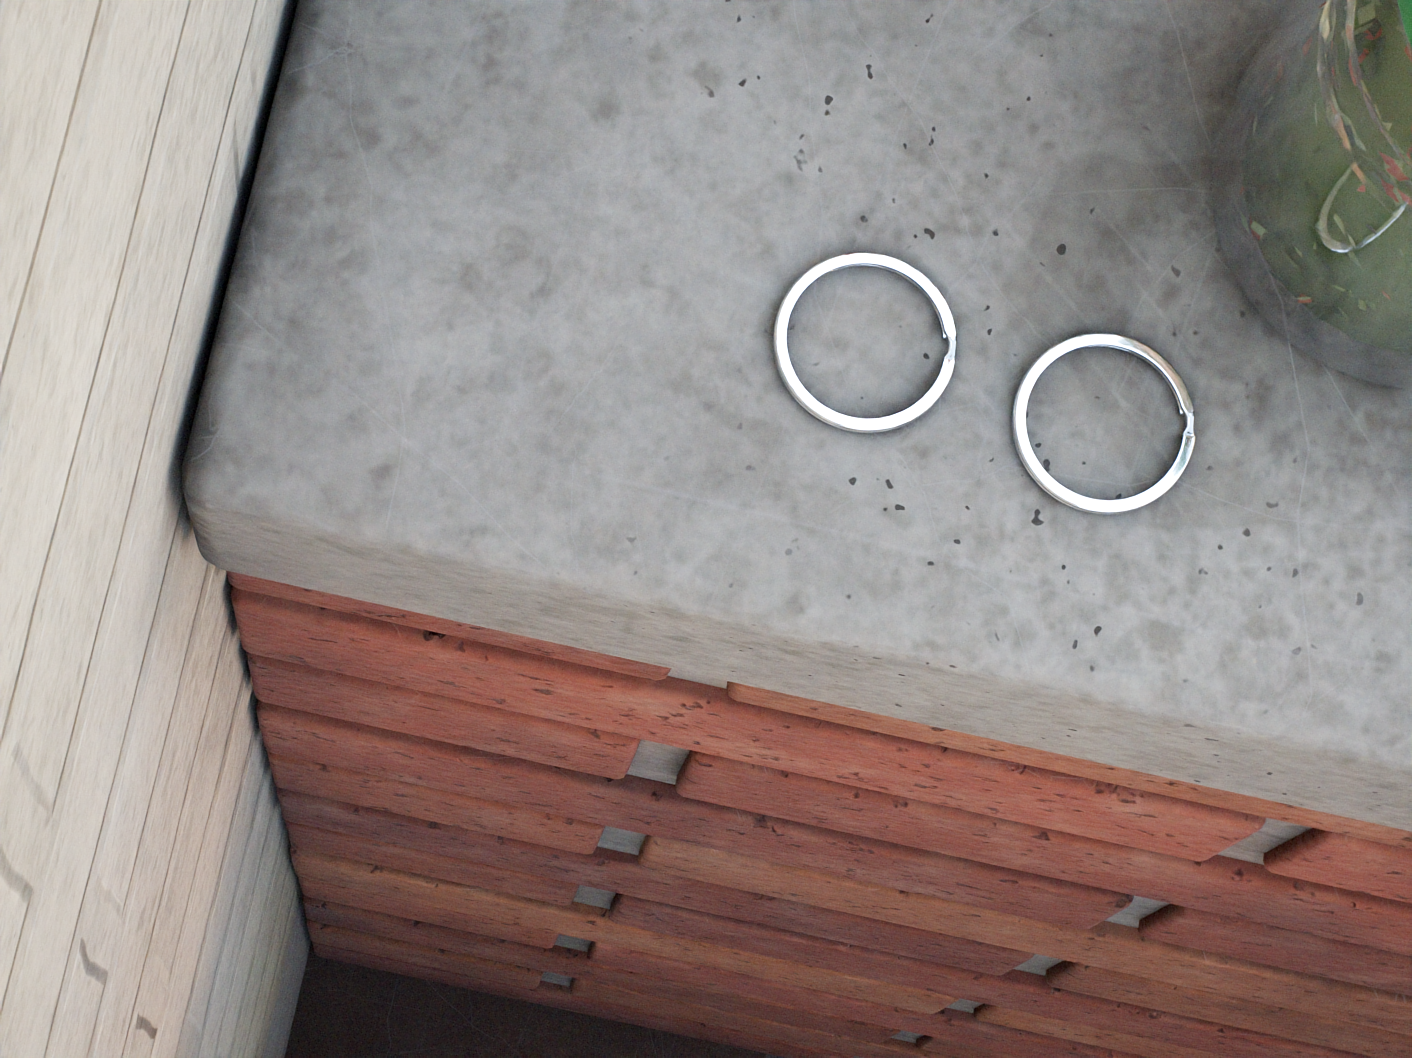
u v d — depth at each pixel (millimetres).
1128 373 600
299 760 923
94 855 603
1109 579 592
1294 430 600
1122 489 595
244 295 590
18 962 534
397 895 1164
